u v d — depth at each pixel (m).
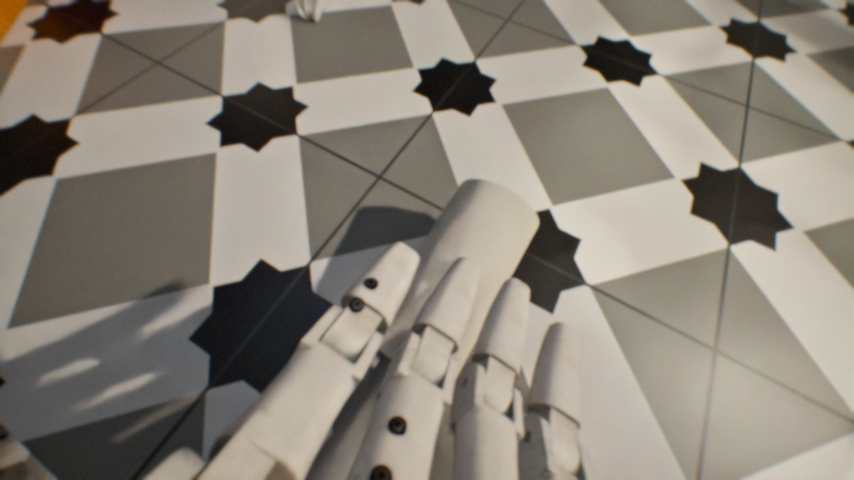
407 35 0.314
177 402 0.163
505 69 0.296
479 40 0.315
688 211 0.230
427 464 0.052
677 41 0.327
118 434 0.156
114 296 0.186
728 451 0.162
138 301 0.185
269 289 0.192
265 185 0.226
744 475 0.158
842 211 0.235
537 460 0.069
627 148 0.256
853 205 0.238
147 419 0.159
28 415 0.158
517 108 0.272
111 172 0.226
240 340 0.178
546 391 0.081
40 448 0.152
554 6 0.349
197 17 0.314
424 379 0.065
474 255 0.141
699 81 0.299
